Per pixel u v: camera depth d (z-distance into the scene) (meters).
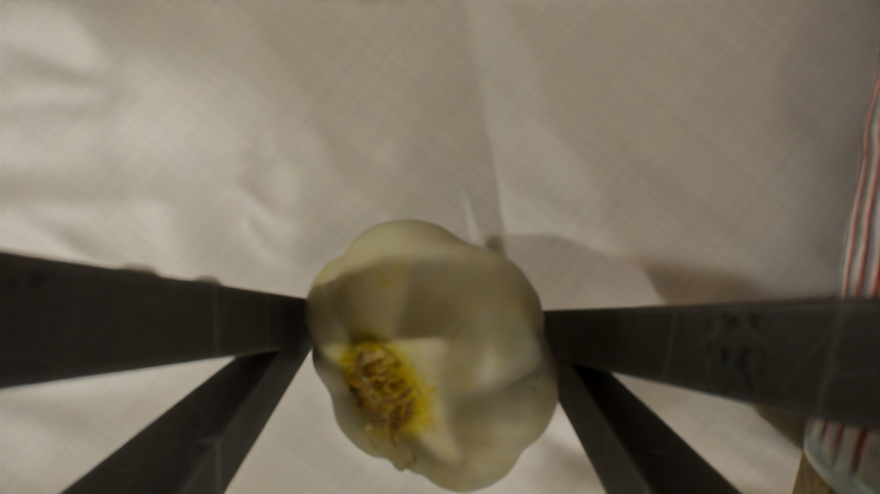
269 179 0.106
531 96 0.109
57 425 0.104
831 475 0.076
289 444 0.107
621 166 0.110
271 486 0.107
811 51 0.112
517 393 0.071
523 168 0.109
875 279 0.076
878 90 0.086
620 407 0.073
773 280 0.113
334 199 0.107
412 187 0.108
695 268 0.112
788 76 0.112
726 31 0.111
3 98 0.102
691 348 0.052
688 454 0.065
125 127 0.104
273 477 0.107
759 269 0.113
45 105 0.103
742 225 0.112
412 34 0.107
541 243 0.110
